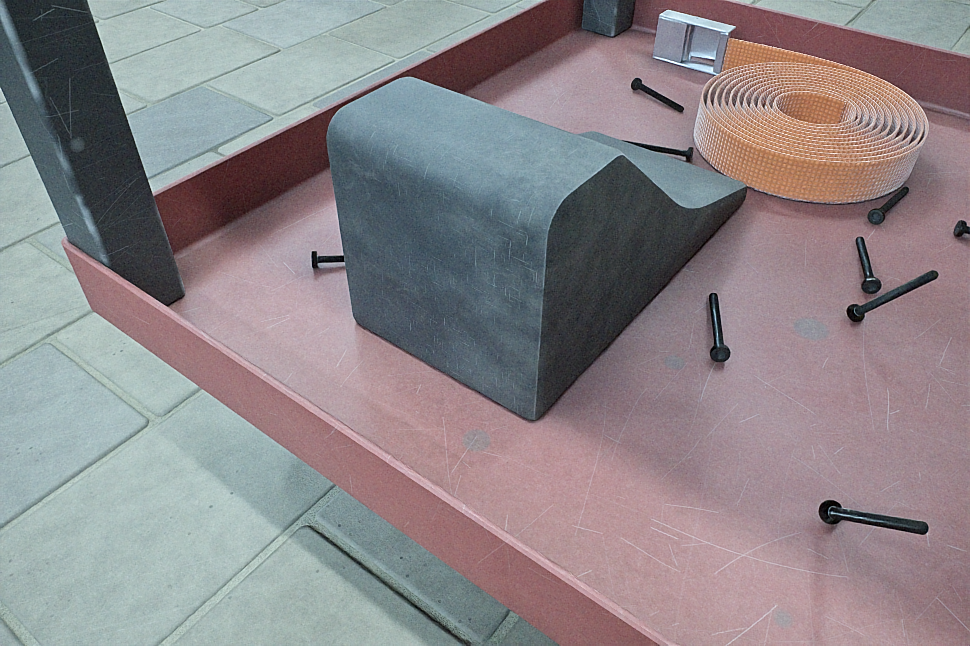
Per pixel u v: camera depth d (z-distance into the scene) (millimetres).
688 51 539
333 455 262
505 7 995
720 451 286
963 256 377
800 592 244
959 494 272
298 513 421
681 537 258
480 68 509
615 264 290
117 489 432
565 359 289
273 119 765
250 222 396
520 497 270
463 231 256
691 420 297
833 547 256
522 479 276
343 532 412
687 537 258
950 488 274
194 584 389
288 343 328
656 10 576
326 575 392
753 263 372
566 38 577
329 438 256
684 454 285
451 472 278
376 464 243
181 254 374
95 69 274
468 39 486
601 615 206
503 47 520
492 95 506
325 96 804
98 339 522
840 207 408
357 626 372
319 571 394
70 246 319
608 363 320
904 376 315
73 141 278
